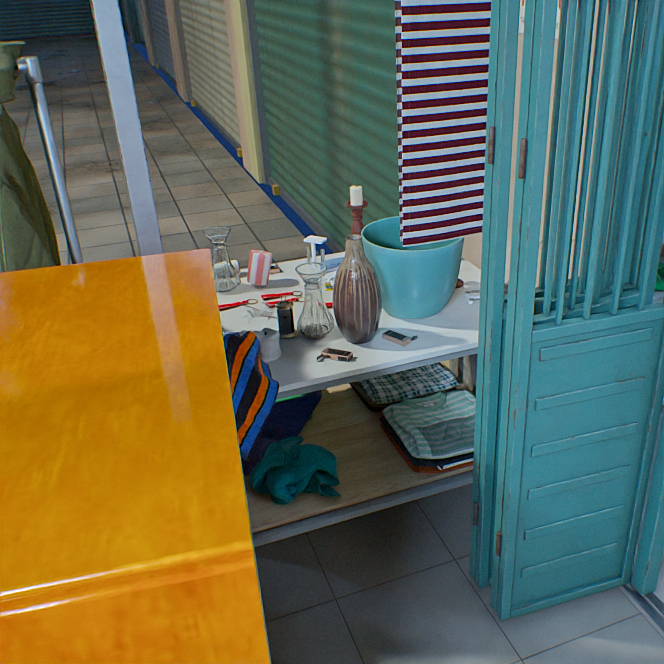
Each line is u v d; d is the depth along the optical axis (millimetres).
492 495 2019
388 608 2148
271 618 2126
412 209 1834
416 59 1669
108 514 745
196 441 852
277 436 2396
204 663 735
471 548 2169
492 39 1498
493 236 1661
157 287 1249
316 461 2174
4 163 1627
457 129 1784
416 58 1668
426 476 2242
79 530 725
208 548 699
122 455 832
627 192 1570
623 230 1607
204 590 692
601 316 1699
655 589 2185
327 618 2121
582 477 1922
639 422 1902
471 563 2193
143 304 1190
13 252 1640
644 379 1831
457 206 1879
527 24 1373
